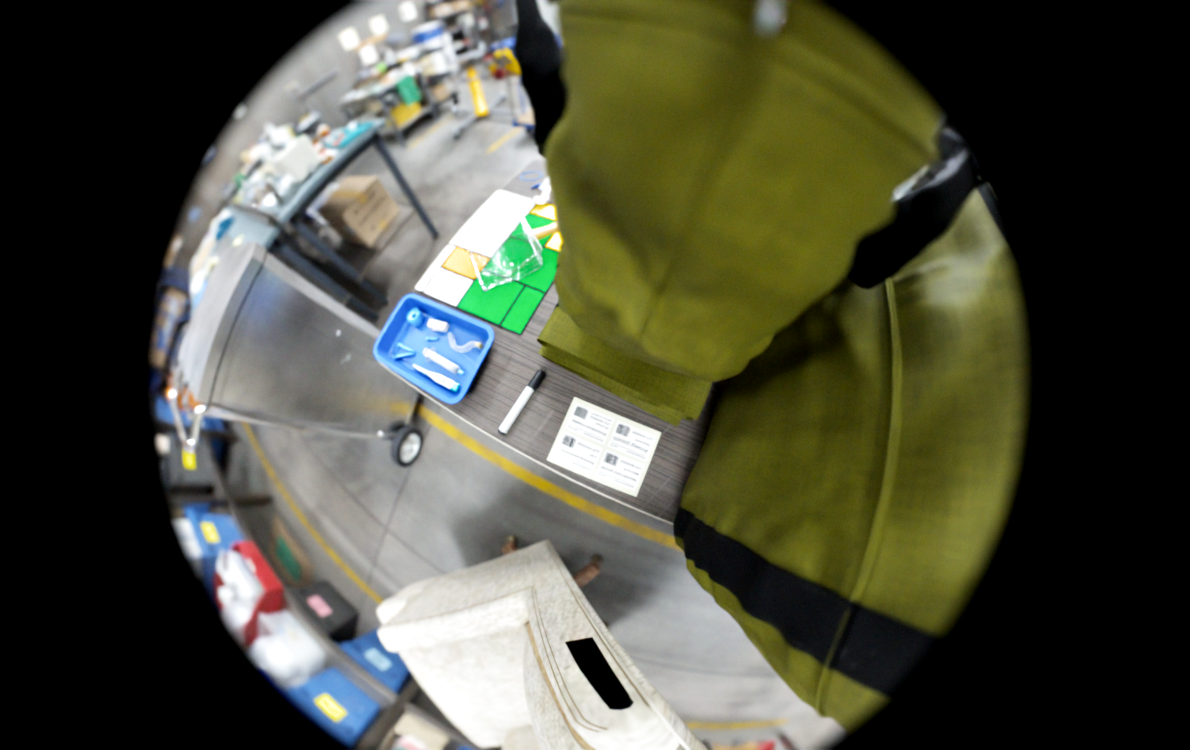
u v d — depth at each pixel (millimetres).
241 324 295
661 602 980
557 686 176
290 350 457
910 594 52
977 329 57
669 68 51
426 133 1975
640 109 70
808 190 71
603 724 113
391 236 1150
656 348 250
